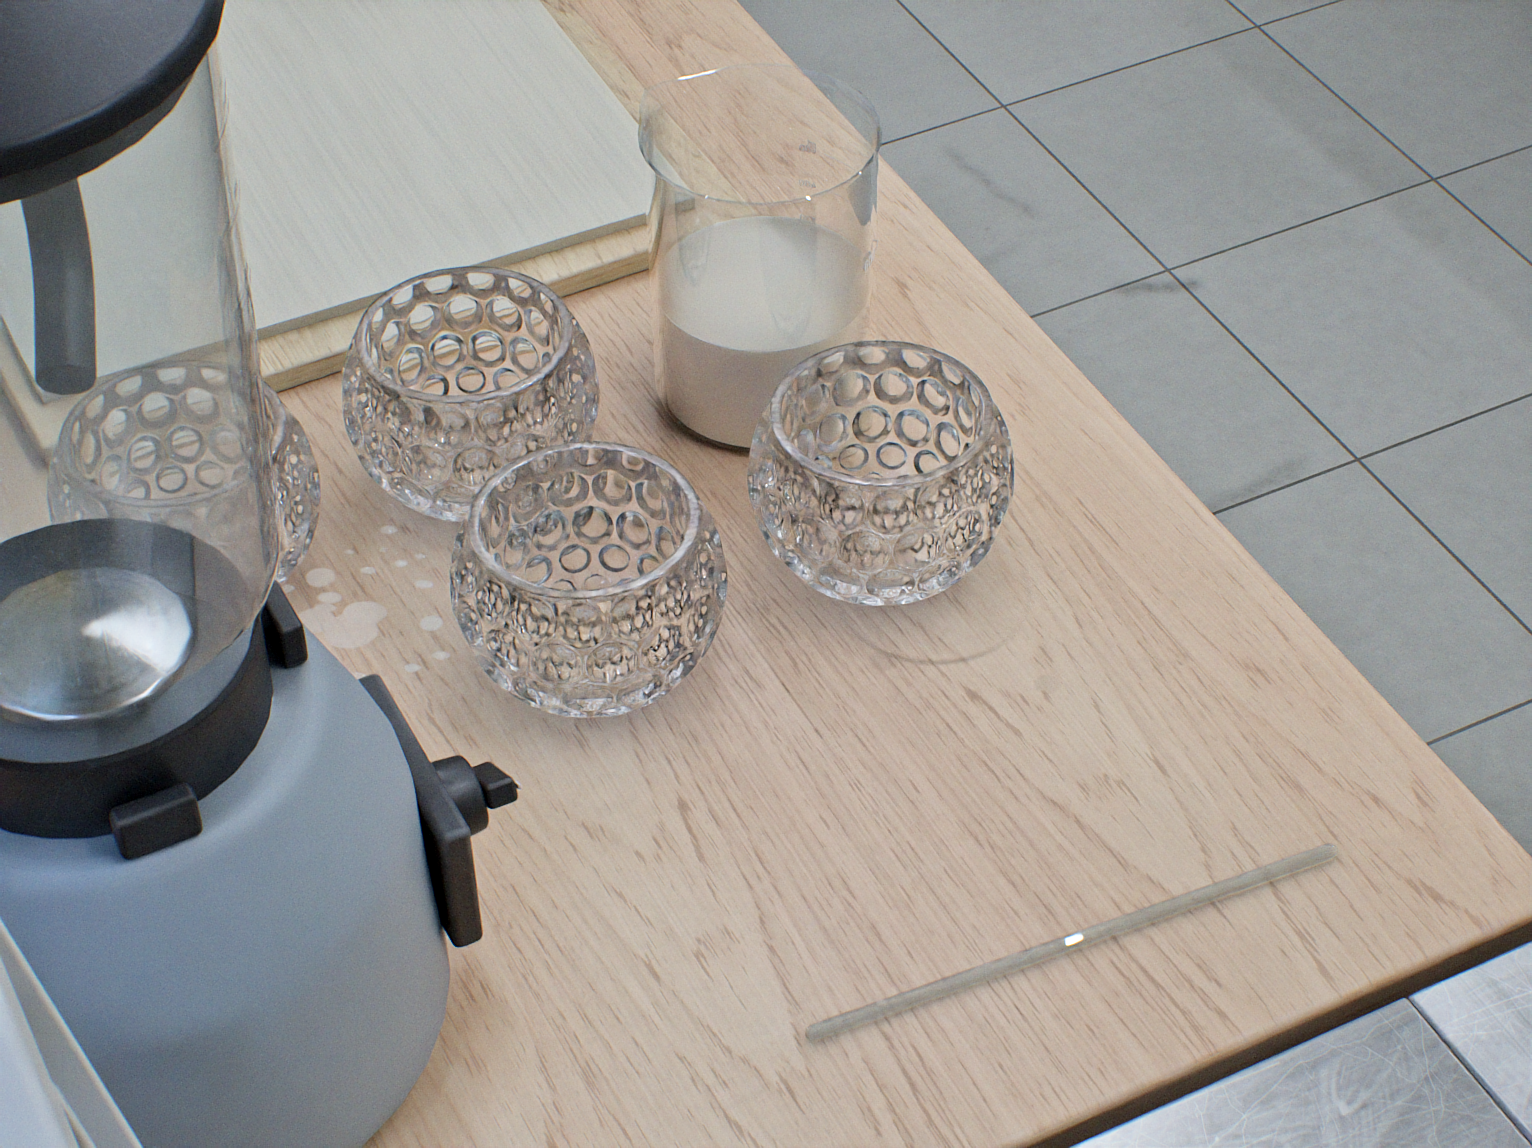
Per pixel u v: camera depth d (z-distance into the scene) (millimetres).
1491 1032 958
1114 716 1063
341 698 882
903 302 1239
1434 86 2923
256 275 1230
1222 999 969
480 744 1057
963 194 2804
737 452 1171
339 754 866
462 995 975
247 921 839
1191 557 1123
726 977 979
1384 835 1020
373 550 1132
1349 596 2397
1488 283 2693
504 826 1029
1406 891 1001
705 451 1172
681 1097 943
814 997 972
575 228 1250
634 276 1255
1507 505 2474
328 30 1363
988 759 1048
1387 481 2498
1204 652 1086
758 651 1090
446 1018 968
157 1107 855
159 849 825
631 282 1252
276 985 848
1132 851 1016
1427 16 3014
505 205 1263
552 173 1279
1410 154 2840
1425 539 2445
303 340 1207
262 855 838
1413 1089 942
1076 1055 953
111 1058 838
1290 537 2449
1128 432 1176
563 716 1067
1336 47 2975
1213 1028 960
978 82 2939
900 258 1261
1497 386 2587
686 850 1019
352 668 1086
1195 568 1118
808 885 1007
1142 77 2942
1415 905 997
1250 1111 936
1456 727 2289
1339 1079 945
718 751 1053
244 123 1310
